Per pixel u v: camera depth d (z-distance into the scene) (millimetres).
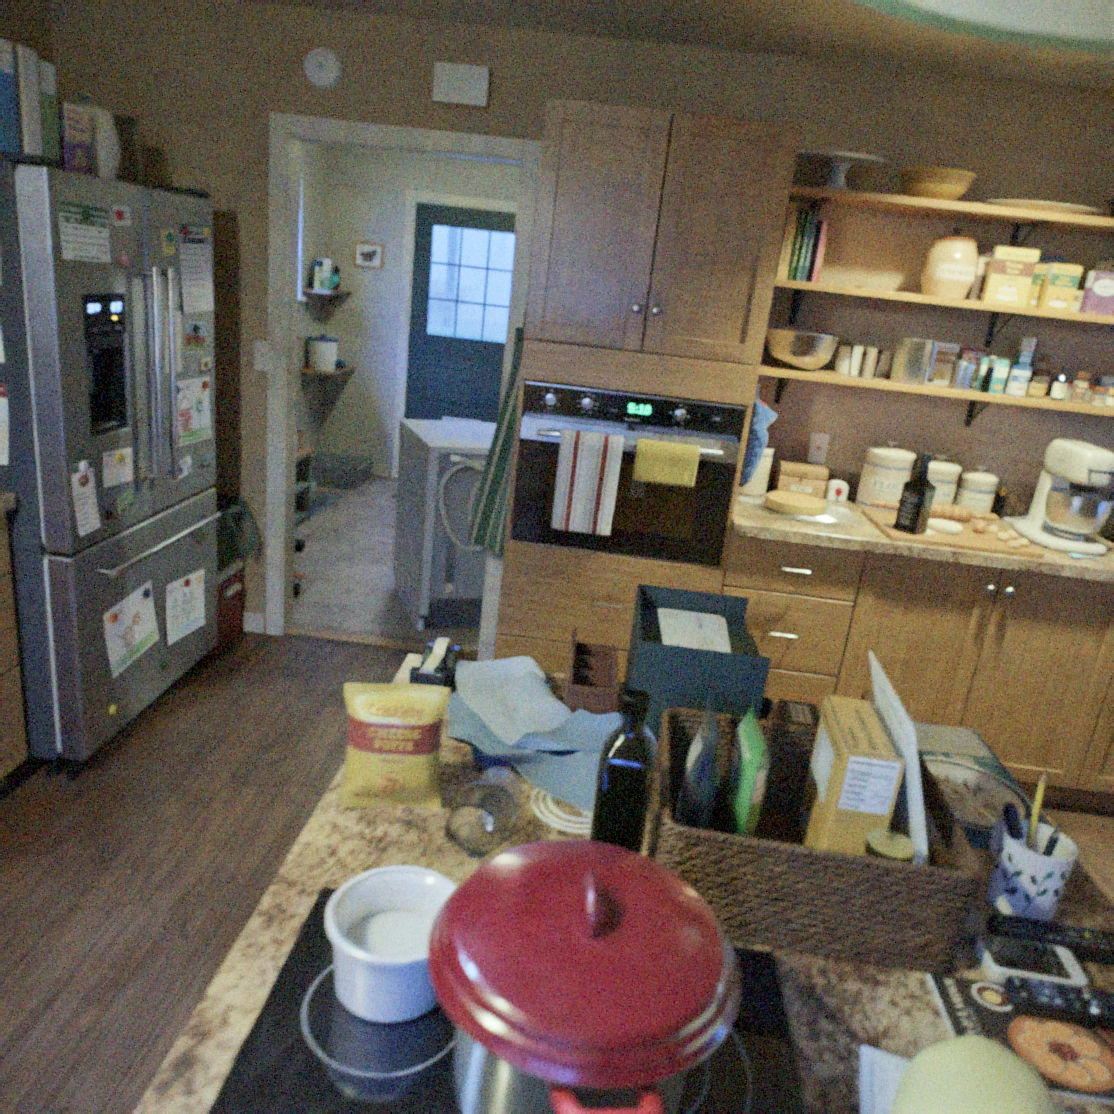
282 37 3166
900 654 3028
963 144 3095
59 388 2306
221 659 3587
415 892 947
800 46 2925
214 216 3369
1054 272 2983
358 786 1174
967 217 3083
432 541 3942
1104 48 452
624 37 3055
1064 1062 901
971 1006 961
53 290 2231
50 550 2446
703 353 2776
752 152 2601
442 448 3818
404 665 1625
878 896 991
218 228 3381
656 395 2855
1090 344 3256
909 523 2915
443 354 6559
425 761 1164
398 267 6386
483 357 6532
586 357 2808
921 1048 905
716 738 1103
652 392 2824
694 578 2998
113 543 2651
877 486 3275
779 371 3083
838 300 3281
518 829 1186
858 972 999
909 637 3007
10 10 3005
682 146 2605
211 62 3209
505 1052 660
